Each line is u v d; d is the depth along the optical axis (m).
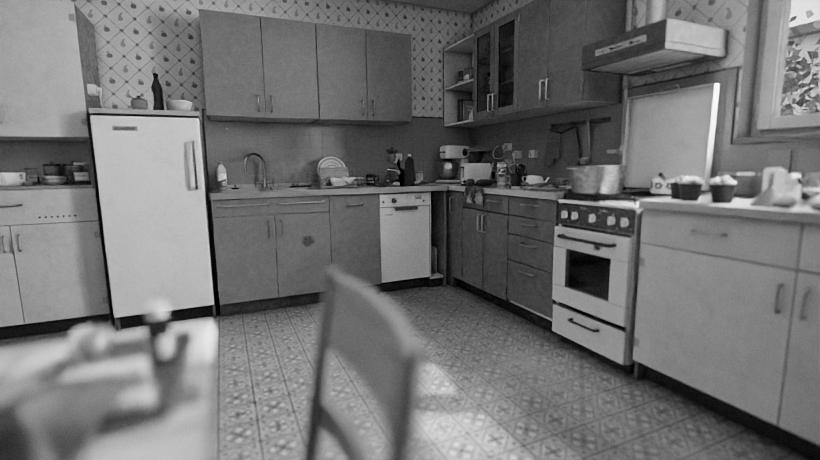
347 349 0.665
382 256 3.421
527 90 2.952
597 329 2.184
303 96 3.254
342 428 0.663
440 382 2.060
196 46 3.204
